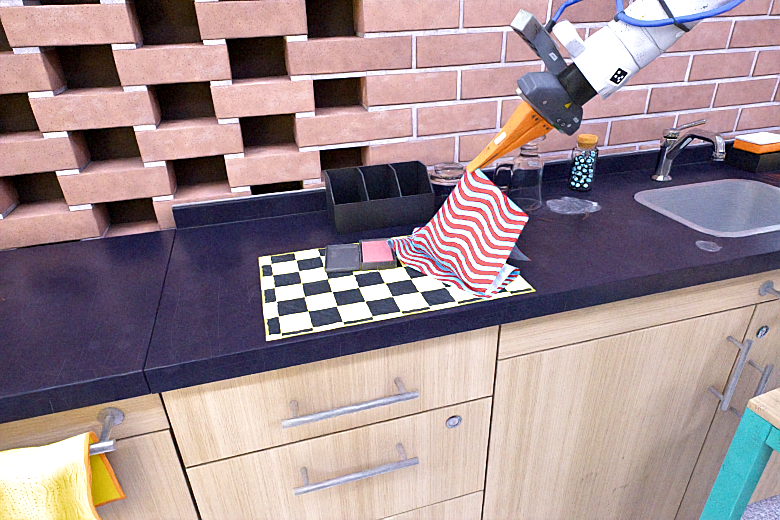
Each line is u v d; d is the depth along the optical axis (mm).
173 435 718
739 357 935
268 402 714
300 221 1016
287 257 872
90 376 605
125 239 958
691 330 914
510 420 884
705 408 1047
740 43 1183
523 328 791
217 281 804
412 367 762
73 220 942
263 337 666
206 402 684
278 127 1059
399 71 992
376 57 964
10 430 631
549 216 1007
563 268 814
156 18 912
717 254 844
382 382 758
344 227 951
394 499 892
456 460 892
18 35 795
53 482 592
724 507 833
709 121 1262
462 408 835
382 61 971
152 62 863
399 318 698
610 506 1118
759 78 1250
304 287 778
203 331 682
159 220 987
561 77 634
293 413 703
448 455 880
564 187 1156
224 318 709
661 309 864
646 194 1100
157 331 685
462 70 1025
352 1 991
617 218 989
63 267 861
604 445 1003
